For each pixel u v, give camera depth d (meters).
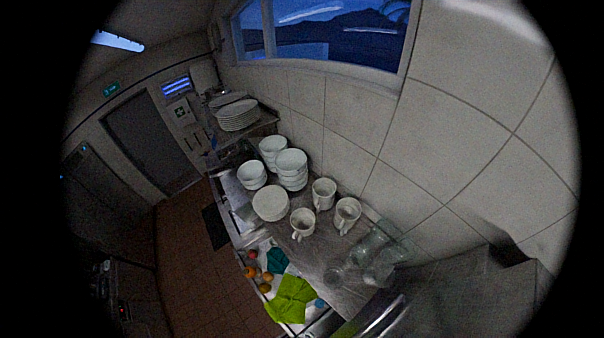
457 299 0.125
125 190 1.091
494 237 0.147
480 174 0.154
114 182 0.882
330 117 0.389
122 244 0.664
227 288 1.230
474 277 0.127
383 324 0.231
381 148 0.311
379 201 0.406
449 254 0.260
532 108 0.053
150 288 0.739
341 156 0.443
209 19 0.827
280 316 0.605
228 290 1.215
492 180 0.137
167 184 1.948
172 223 1.697
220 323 0.887
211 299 1.076
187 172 2.220
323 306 0.688
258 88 0.671
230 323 0.921
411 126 0.228
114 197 0.810
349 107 0.320
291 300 0.683
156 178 1.713
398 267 0.497
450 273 0.212
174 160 1.901
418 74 0.169
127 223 0.907
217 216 1.932
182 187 2.260
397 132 0.258
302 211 0.476
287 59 0.470
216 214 1.954
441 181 0.224
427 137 0.213
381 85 0.277
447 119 0.170
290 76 0.420
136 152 1.245
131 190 1.242
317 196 0.462
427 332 0.115
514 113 0.079
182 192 2.180
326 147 0.480
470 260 0.180
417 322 0.156
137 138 1.187
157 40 0.655
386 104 0.245
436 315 0.135
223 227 1.818
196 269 1.301
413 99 0.200
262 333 0.911
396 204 0.355
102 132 0.612
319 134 0.472
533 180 0.073
